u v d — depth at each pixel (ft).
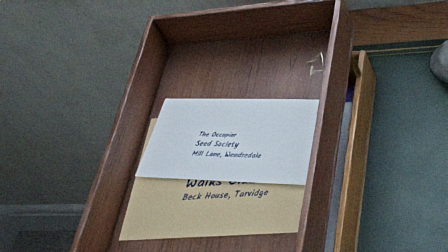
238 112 3.015
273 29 3.175
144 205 2.910
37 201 6.346
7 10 4.244
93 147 5.414
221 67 3.205
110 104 4.896
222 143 2.951
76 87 4.791
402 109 3.251
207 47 3.299
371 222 2.992
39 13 4.220
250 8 3.092
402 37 3.480
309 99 2.961
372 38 3.532
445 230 2.877
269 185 2.786
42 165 5.776
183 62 3.292
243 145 2.914
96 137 5.286
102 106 4.932
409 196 3.005
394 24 3.539
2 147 5.630
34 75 4.752
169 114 3.126
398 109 3.258
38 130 5.331
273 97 3.023
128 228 2.872
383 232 2.952
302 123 2.886
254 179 2.809
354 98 3.111
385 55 3.448
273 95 3.029
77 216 6.350
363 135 3.131
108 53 4.431
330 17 3.063
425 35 3.445
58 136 5.359
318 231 2.547
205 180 2.889
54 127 5.261
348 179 2.904
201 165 2.923
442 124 3.147
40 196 6.253
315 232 2.519
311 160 2.575
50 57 4.560
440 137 3.115
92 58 4.499
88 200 2.778
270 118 2.947
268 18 3.122
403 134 3.178
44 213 6.416
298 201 2.708
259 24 3.161
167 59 3.333
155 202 2.902
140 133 3.095
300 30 3.156
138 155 3.069
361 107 3.129
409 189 3.023
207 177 2.882
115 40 4.315
